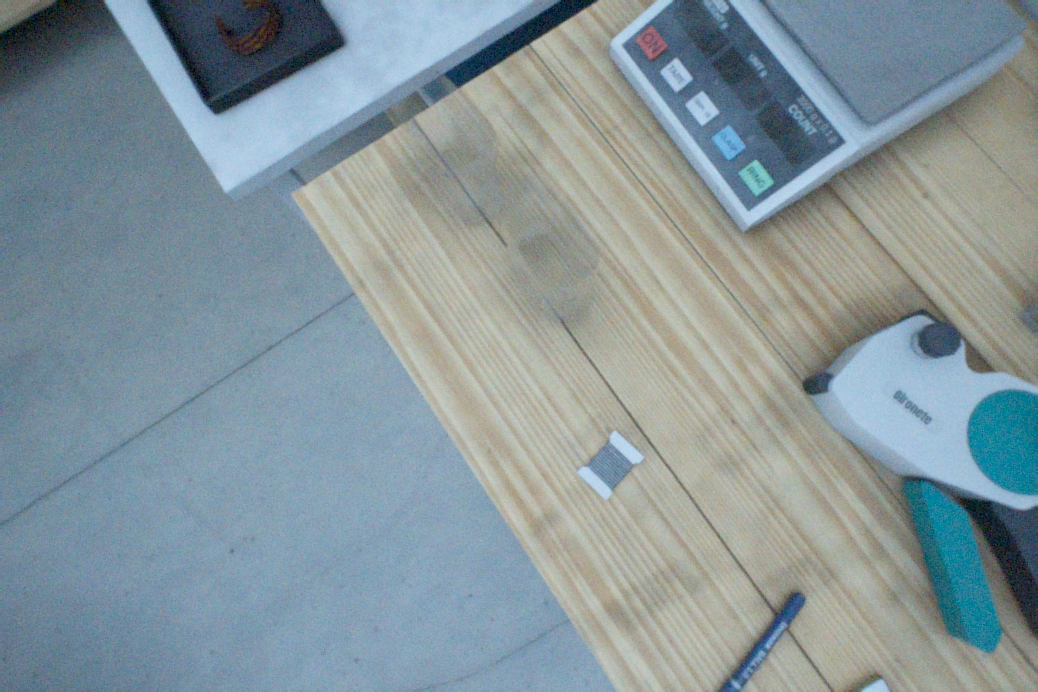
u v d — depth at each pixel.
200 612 1.216
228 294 1.361
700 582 0.452
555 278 0.507
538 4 0.621
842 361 0.461
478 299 0.505
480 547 1.226
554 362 0.491
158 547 1.246
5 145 1.461
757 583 0.450
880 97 0.452
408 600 1.209
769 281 0.500
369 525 1.242
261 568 1.231
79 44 1.517
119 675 1.195
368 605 1.209
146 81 1.487
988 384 0.435
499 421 0.482
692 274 0.504
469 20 0.610
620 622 0.448
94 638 1.212
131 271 1.380
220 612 1.215
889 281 0.497
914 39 0.461
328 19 0.592
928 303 0.492
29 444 1.301
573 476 0.471
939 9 0.466
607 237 0.513
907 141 0.524
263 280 1.365
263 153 0.585
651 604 0.450
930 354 0.426
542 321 0.499
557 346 0.494
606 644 0.445
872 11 0.468
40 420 1.312
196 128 0.594
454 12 0.613
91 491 1.275
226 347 1.334
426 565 1.222
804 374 0.483
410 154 0.536
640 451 0.474
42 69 1.504
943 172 0.516
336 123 0.590
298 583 1.222
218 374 1.321
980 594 0.413
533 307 0.502
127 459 1.287
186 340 1.340
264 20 0.586
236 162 0.584
